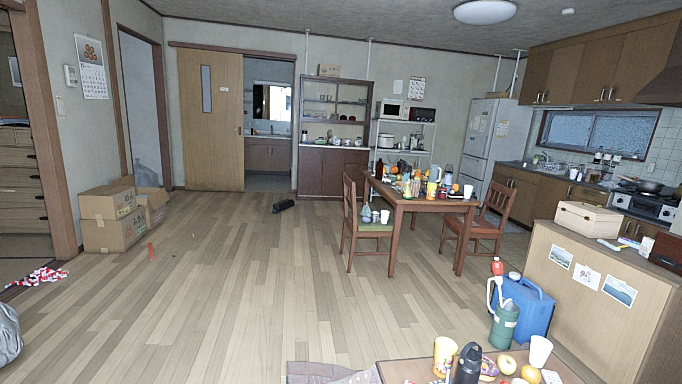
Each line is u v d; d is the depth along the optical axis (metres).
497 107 4.432
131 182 3.288
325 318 1.990
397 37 4.217
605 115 3.582
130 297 2.049
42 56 2.118
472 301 2.308
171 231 3.130
